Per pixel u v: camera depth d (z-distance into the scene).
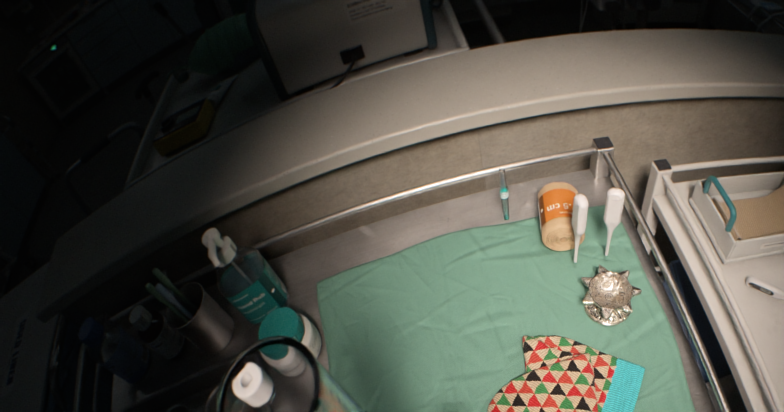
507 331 0.571
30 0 1.352
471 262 0.602
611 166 0.593
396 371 0.558
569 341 0.562
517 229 0.616
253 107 0.708
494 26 0.782
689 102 0.655
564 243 0.586
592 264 0.599
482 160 0.685
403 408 0.544
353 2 0.563
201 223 0.552
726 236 0.632
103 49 2.062
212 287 0.609
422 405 0.545
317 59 0.639
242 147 0.571
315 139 0.562
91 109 2.450
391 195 0.583
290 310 0.521
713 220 0.651
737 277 0.664
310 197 0.636
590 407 0.522
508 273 0.596
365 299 0.589
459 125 0.576
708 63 0.610
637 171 0.794
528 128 0.648
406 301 0.587
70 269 0.526
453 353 0.564
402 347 0.567
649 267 0.599
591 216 0.623
